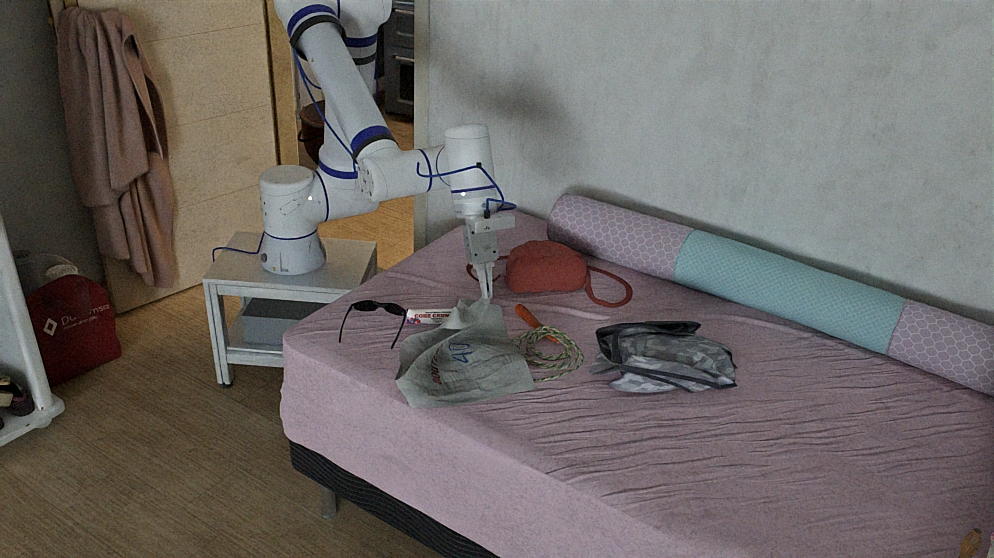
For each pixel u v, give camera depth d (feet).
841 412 5.969
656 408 5.883
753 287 6.890
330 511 7.193
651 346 6.275
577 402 5.894
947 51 5.950
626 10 7.164
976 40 5.824
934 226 6.480
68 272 8.466
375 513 6.629
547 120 8.063
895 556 4.838
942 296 6.661
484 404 5.821
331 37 6.465
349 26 6.975
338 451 6.513
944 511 5.171
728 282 6.990
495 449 5.483
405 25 14.630
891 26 6.083
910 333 6.312
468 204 5.858
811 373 6.350
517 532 5.680
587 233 7.532
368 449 6.268
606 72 7.507
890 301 6.474
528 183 8.498
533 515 5.512
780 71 6.653
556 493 5.302
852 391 6.188
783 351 6.585
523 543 5.693
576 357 6.332
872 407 6.039
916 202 6.482
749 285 6.904
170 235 9.755
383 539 7.082
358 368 6.100
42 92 8.551
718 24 6.775
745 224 7.354
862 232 6.809
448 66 8.462
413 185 6.033
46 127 8.708
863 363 6.501
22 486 7.375
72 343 8.500
